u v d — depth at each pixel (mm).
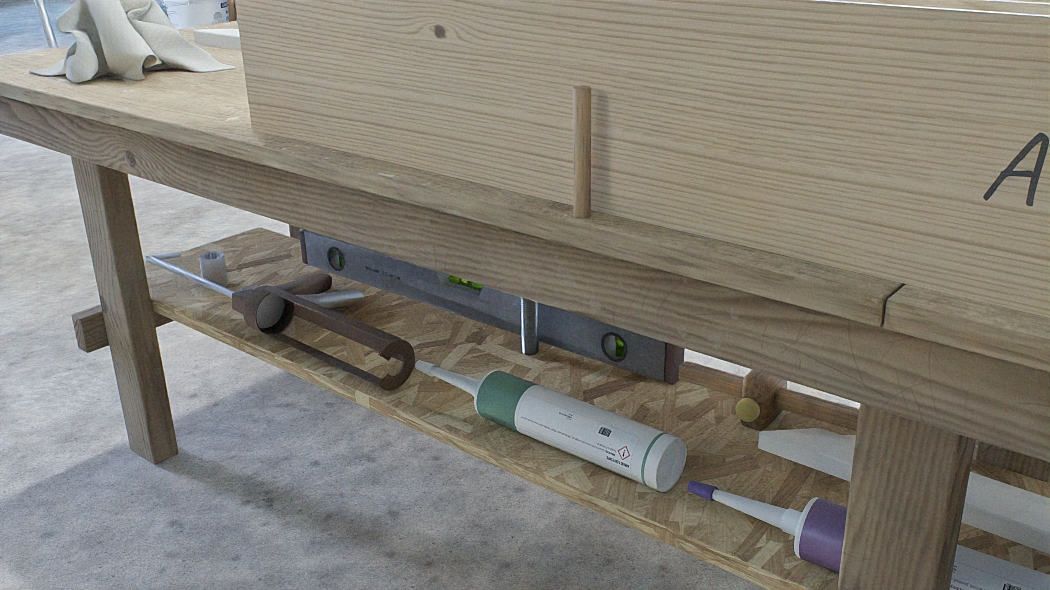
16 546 1207
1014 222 505
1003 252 513
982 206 513
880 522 655
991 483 872
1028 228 502
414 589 1120
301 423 1459
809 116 558
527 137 698
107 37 1106
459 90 726
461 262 781
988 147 502
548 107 678
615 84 636
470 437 976
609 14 623
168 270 1329
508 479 1315
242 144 876
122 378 1342
